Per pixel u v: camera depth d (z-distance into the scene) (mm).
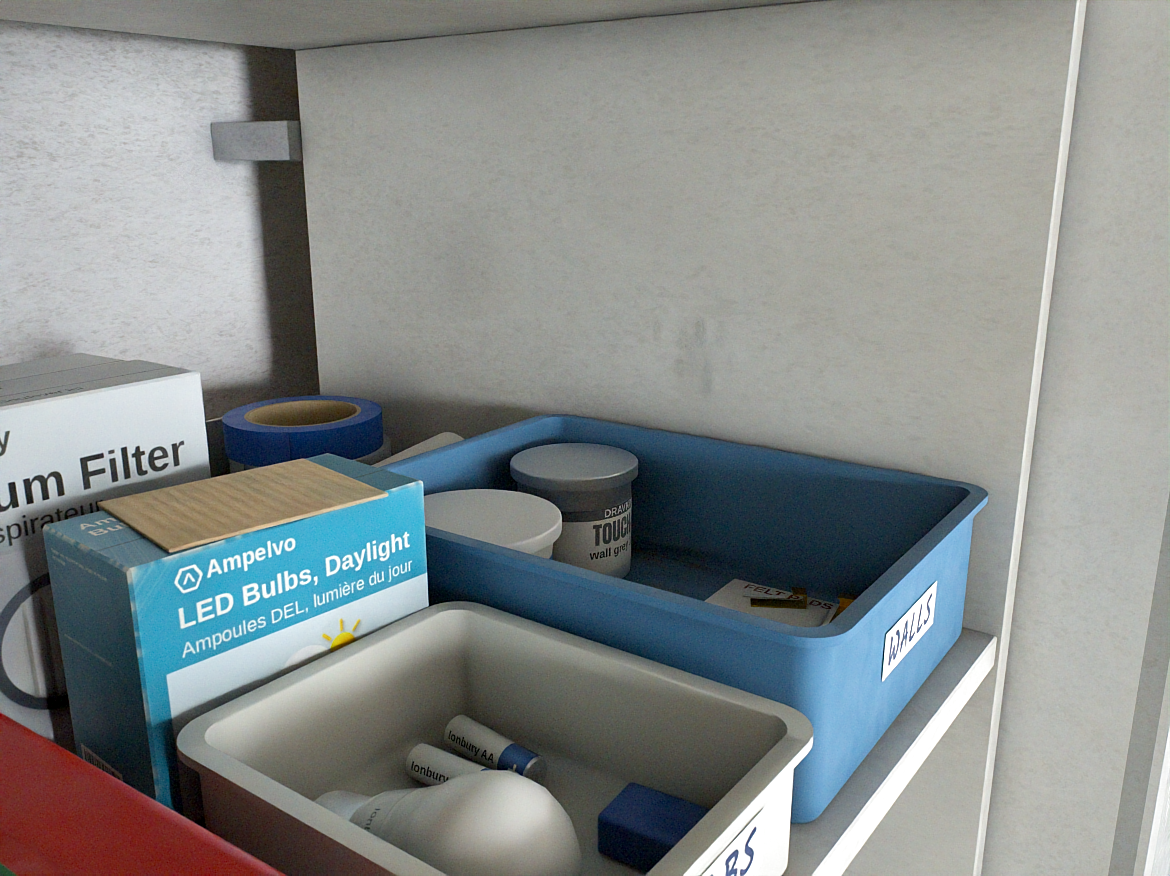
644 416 663
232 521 382
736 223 595
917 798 606
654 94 608
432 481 594
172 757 366
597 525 599
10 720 327
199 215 850
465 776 325
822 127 552
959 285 527
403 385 792
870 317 559
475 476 625
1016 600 568
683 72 594
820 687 378
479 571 461
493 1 544
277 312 928
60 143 750
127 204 798
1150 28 473
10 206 729
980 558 552
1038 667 569
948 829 599
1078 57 484
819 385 586
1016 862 601
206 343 874
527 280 696
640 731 401
